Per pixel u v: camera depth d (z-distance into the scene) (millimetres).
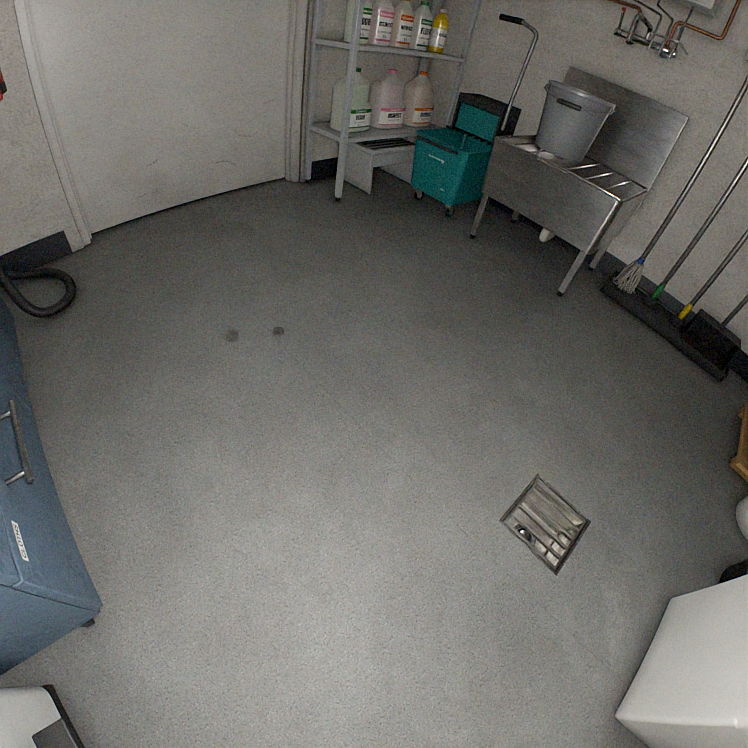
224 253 1279
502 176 1319
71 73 847
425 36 1347
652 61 1020
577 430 983
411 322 1169
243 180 1608
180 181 1400
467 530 765
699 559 757
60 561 436
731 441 1044
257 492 757
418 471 843
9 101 729
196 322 1043
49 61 774
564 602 678
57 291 1050
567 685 567
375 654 587
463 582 691
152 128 1170
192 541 668
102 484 702
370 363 1034
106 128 1053
